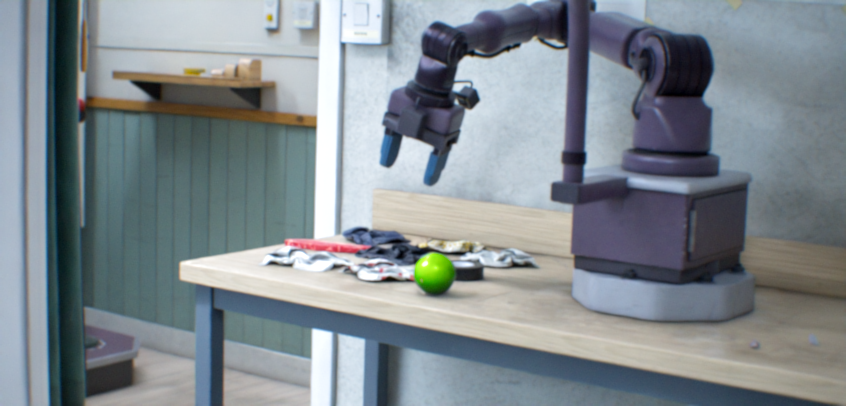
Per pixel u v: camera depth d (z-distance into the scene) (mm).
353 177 2445
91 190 5163
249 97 4572
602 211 1778
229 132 4715
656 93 1786
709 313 1744
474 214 2283
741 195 1840
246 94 4559
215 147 4760
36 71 3028
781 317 1787
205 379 2058
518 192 2250
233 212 4742
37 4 3005
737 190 1836
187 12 4782
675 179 1735
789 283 1975
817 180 1952
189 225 4873
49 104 3388
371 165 2419
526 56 2215
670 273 1735
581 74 1643
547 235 2206
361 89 2415
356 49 2413
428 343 1817
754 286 1817
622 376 1654
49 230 3439
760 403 1552
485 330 1732
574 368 1692
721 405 1581
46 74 3377
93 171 5145
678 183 1711
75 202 3489
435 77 1837
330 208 2465
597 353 1642
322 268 2004
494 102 2259
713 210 1767
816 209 1958
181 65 4824
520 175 2245
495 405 2319
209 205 4805
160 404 4340
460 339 1787
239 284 1970
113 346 4562
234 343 4793
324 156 2461
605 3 2120
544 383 2258
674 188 1711
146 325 5047
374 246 2155
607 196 1710
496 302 1828
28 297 3088
